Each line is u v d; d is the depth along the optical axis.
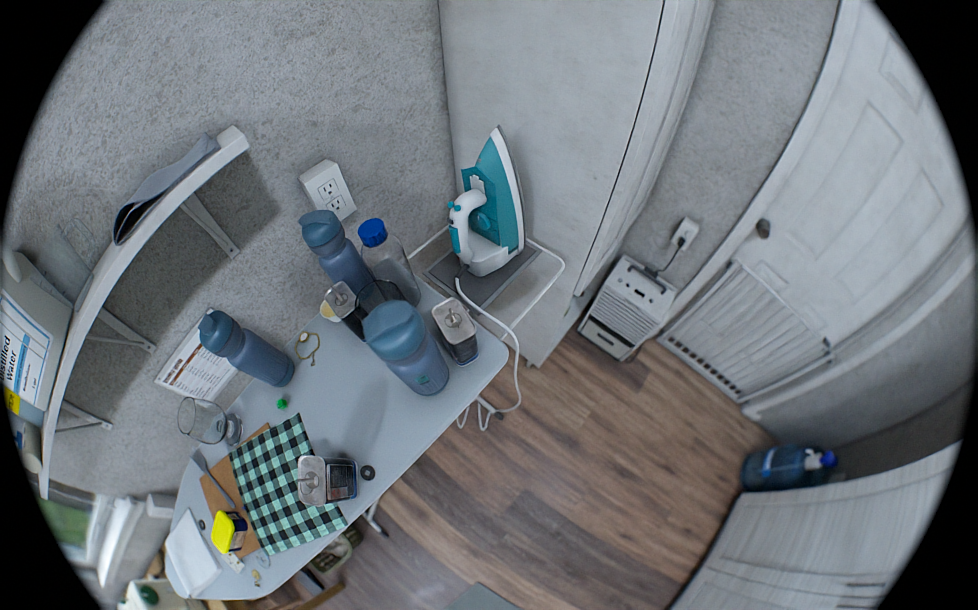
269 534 0.293
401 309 0.281
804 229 0.553
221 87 0.184
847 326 0.510
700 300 1.072
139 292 0.210
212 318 0.289
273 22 0.171
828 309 0.582
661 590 0.724
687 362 1.378
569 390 1.349
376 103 0.419
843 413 0.550
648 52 0.231
